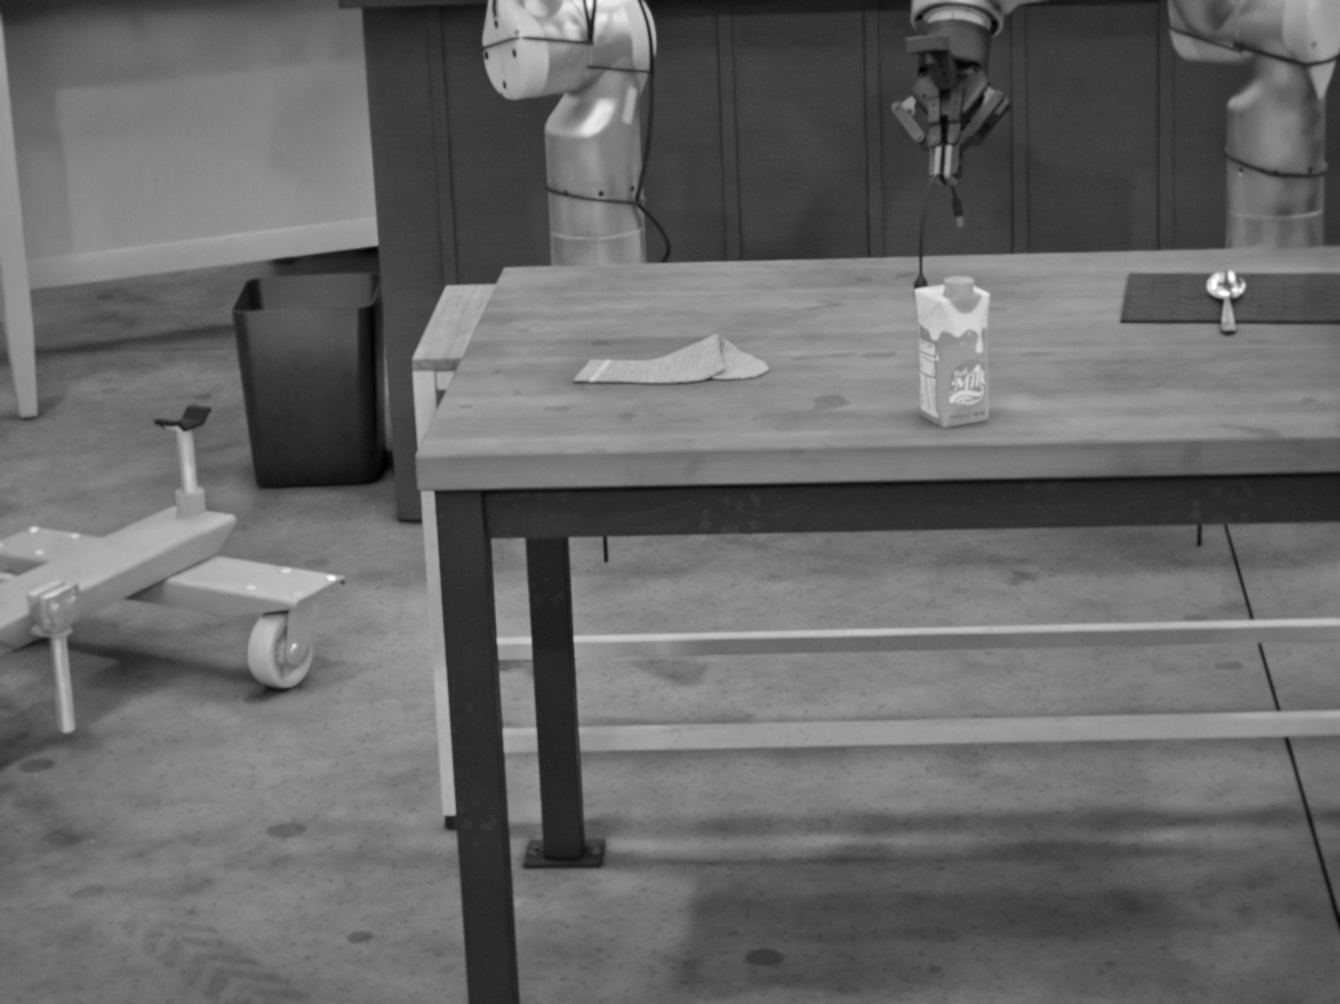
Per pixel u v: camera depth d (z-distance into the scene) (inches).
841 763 183.41
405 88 218.14
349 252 303.56
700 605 208.90
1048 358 145.26
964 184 217.73
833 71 216.02
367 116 271.13
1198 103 215.16
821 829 174.95
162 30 263.16
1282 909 163.35
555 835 171.71
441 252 221.33
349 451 234.91
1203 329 148.74
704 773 182.87
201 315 283.83
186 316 283.71
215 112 266.47
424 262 221.61
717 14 215.16
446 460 135.45
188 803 181.87
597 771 183.78
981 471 134.17
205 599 198.26
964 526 135.95
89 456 245.41
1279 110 168.34
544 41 167.58
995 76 215.46
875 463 134.35
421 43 217.17
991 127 139.16
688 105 217.30
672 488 136.24
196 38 264.32
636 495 136.43
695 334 151.56
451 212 220.22
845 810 177.20
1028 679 194.37
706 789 180.71
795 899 166.80
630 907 166.71
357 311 231.40
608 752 186.35
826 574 213.51
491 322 155.12
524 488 135.66
